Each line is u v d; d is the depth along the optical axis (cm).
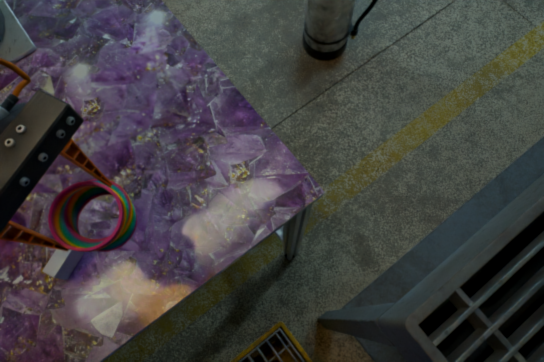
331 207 138.3
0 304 60.8
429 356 38.1
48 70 75.5
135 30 78.2
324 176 142.3
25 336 59.1
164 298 60.6
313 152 145.6
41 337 59.0
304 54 160.4
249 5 169.7
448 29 163.2
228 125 70.5
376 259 131.8
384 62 158.3
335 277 130.1
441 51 159.5
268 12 168.2
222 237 63.7
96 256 63.0
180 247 63.3
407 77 155.7
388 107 151.3
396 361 104.8
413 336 38.7
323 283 129.6
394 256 132.0
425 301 39.9
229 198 65.9
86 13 80.0
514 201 53.3
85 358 57.9
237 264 132.2
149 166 68.2
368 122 149.3
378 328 50.8
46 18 79.8
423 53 159.4
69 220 45.5
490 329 38.8
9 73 75.4
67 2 81.1
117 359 122.9
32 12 80.4
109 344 58.5
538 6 166.3
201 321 126.3
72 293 61.1
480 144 145.2
